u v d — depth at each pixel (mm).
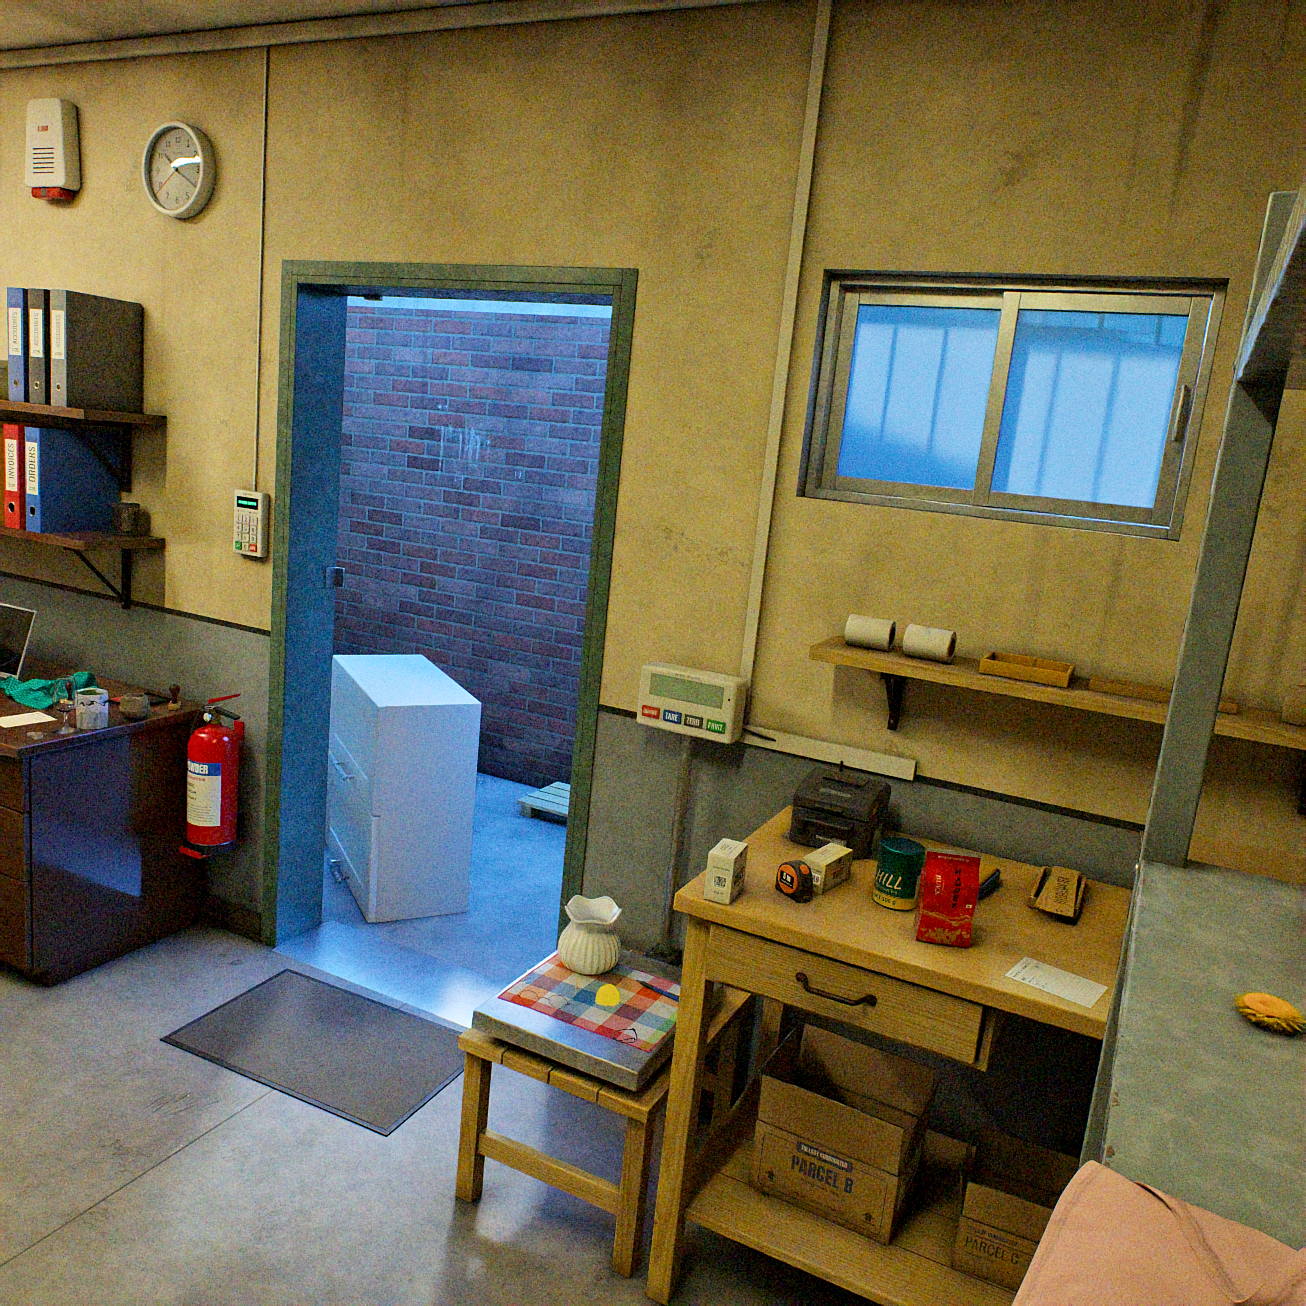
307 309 3058
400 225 2833
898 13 2216
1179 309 2118
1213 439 2062
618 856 2784
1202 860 1919
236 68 3010
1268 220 799
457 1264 2195
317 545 3254
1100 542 2174
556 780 5104
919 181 2240
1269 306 494
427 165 2771
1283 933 770
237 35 2955
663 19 2441
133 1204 2268
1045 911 2062
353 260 2916
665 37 2444
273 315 3067
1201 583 850
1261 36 1946
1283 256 426
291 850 3383
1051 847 2295
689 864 2693
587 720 2768
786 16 2317
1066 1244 442
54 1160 2373
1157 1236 429
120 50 3157
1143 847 895
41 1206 2237
